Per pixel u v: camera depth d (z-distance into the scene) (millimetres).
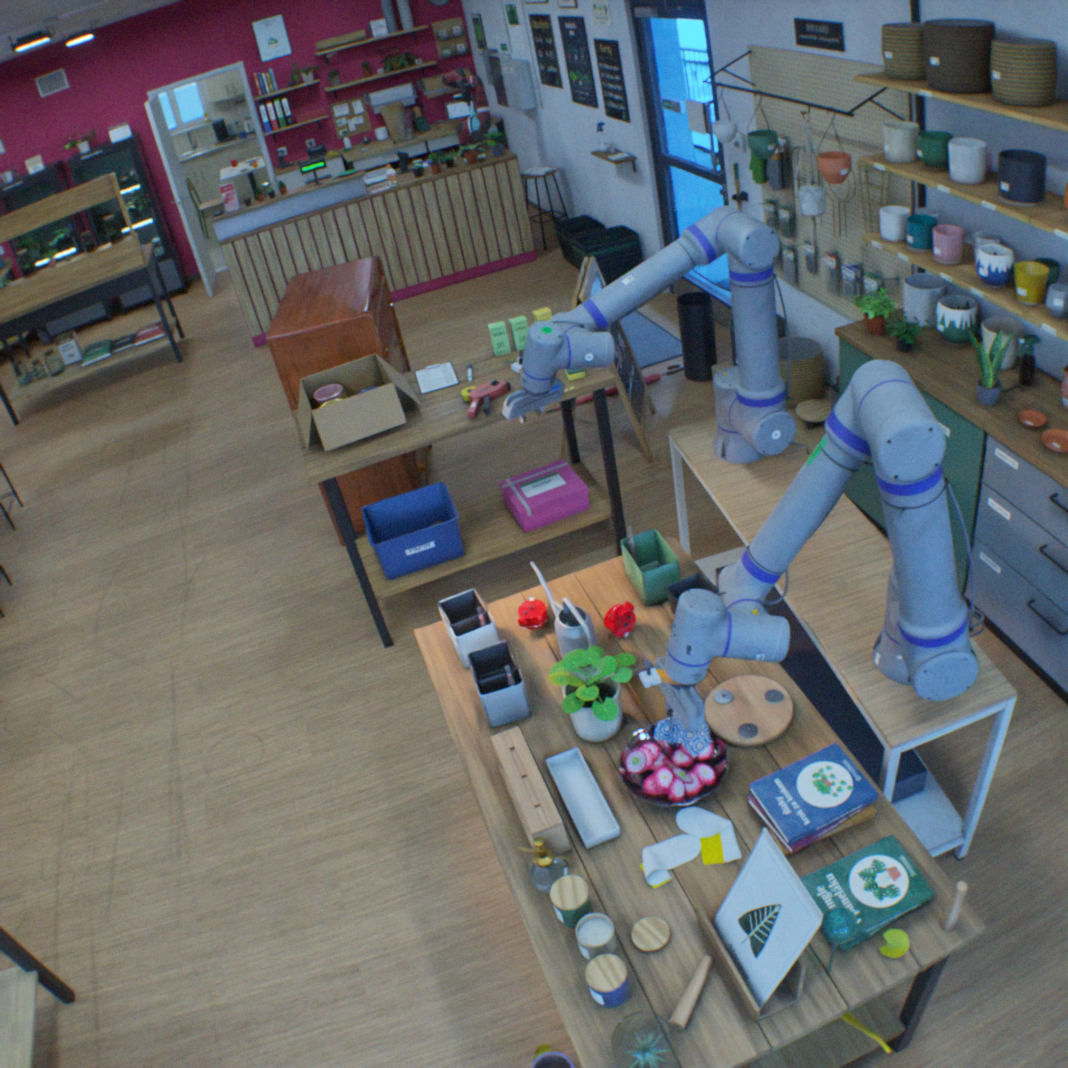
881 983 1479
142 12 7203
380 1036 2290
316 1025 2340
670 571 2430
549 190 7806
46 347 8172
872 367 1622
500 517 3865
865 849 1684
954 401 2824
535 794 1879
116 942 2649
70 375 6615
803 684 2784
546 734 2169
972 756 2682
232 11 7511
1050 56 2128
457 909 2616
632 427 4742
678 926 1681
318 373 3433
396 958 2501
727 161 4608
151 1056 2291
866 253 3696
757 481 2841
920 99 2942
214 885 2810
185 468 5329
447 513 3880
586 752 2100
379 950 2532
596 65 5750
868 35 3080
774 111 3933
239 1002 2428
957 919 1543
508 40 7260
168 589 4298
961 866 2373
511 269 7087
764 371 2583
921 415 1460
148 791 3209
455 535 3611
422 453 4453
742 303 2471
